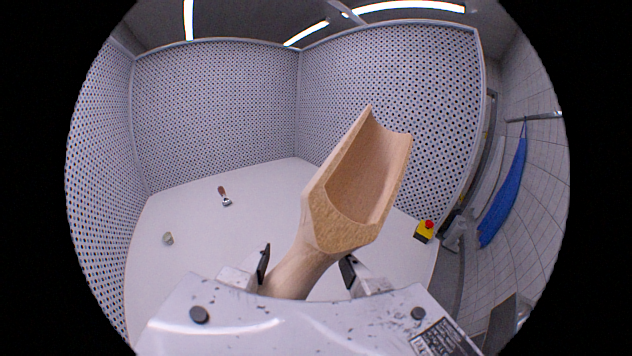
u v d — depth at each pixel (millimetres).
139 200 292
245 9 594
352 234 65
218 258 290
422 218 481
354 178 118
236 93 636
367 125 130
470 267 534
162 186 486
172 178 533
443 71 246
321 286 273
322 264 61
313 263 60
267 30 1243
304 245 64
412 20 193
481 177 934
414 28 221
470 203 1114
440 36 164
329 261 62
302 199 74
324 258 61
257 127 835
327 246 62
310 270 60
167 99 348
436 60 244
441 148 365
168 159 482
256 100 744
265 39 1533
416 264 307
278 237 408
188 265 228
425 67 294
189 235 323
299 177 805
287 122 973
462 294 393
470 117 236
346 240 64
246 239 378
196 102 493
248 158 882
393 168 105
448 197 374
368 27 352
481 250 502
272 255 344
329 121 771
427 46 236
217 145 695
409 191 514
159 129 379
